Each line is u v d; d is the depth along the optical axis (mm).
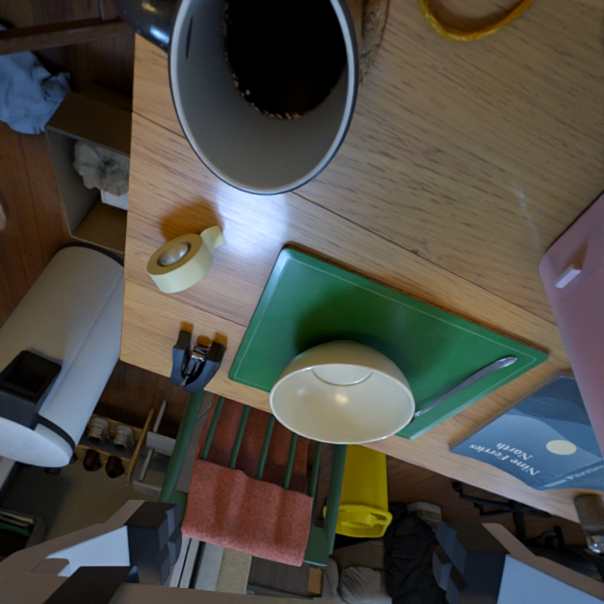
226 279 360
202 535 740
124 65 816
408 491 2528
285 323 388
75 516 2221
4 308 1614
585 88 205
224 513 770
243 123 206
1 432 961
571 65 199
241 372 475
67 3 752
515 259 292
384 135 238
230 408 919
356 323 370
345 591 3008
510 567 80
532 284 307
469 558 83
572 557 1762
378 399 426
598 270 228
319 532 811
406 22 196
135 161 279
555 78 204
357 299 345
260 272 346
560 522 2515
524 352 363
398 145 241
